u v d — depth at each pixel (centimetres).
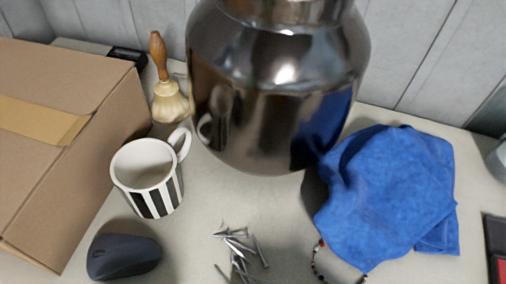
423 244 40.9
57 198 33.0
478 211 45.4
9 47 43.3
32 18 63.2
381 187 43.6
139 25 62.3
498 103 51.7
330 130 37.9
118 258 35.1
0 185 28.9
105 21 63.8
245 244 40.7
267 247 40.6
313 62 29.5
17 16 59.2
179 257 39.2
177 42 63.2
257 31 29.0
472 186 48.3
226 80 31.1
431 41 47.3
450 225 41.9
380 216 41.3
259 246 40.7
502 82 47.9
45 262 33.1
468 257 40.6
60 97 36.9
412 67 52.1
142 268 36.7
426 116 59.4
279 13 27.4
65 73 39.8
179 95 52.1
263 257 39.3
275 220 43.1
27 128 33.5
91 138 36.6
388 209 41.6
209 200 44.5
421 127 56.0
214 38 30.9
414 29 46.8
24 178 29.6
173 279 37.5
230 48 30.0
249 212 43.6
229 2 29.3
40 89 37.7
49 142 32.4
